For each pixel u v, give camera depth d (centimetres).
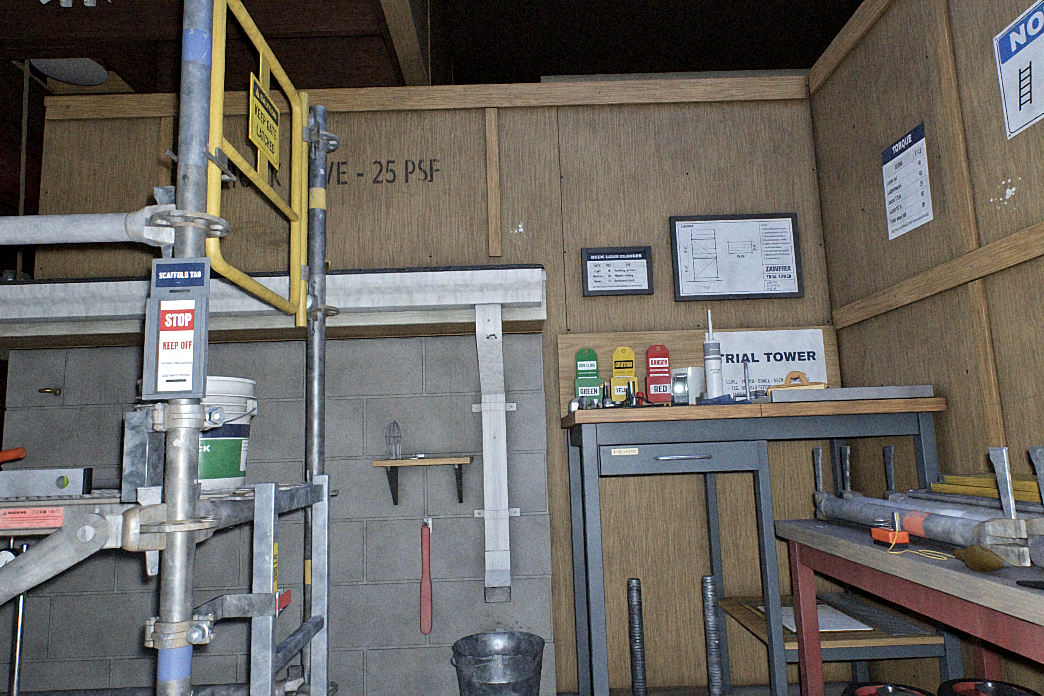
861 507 146.0
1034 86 147.3
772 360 238.8
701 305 244.8
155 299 109.1
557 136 253.6
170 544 105.2
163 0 262.1
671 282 245.9
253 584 123.4
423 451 226.2
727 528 233.6
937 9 177.4
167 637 102.2
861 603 210.1
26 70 299.2
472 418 227.9
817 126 250.9
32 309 199.2
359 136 252.9
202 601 218.8
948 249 178.1
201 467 144.9
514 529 222.8
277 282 196.8
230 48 303.2
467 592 219.8
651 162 252.4
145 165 250.7
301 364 230.0
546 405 239.2
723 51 432.2
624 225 248.8
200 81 116.9
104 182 249.6
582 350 238.4
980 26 163.5
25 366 229.2
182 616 104.4
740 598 224.5
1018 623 92.1
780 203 250.5
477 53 425.1
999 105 158.1
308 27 261.0
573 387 237.0
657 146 253.3
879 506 140.5
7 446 225.3
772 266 245.8
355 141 252.6
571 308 244.2
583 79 453.3
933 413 186.8
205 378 108.2
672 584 230.8
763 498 179.2
